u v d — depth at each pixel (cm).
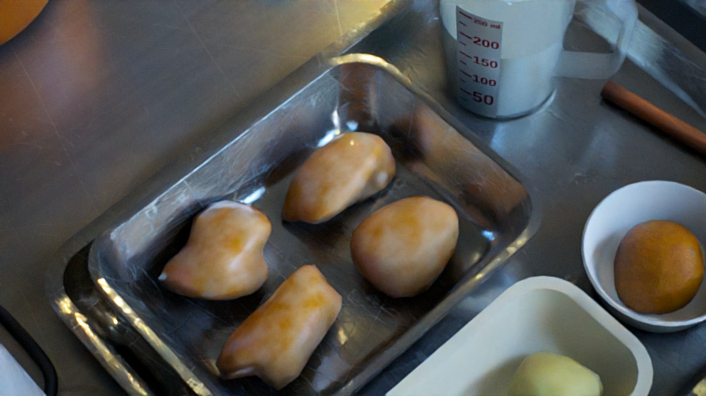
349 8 77.0
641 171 70.3
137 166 71.8
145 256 67.0
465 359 62.5
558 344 64.3
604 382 63.0
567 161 70.8
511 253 63.7
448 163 68.9
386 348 64.7
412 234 65.2
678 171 70.3
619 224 67.8
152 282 67.3
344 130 71.7
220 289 64.6
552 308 63.9
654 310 64.8
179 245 68.0
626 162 70.7
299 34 76.1
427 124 68.9
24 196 71.0
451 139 68.0
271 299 64.2
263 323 63.3
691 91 72.3
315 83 69.6
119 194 70.9
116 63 75.5
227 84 74.4
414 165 70.4
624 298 65.3
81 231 67.2
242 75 74.7
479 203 68.3
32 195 71.1
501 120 72.4
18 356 66.0
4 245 69.5
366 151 67.8
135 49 76.0
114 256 65.4
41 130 73.3
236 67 75.0
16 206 70.7
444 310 62.2
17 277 68.4
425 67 74.4
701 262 64.9
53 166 72.0
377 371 60.9
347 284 67.1
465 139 67.3
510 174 66.0
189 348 65.3
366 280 66.5
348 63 70.1
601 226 66.8
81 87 74.7
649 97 72.9
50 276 65.9
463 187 68.7
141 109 73.8
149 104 73.9
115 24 77.1
